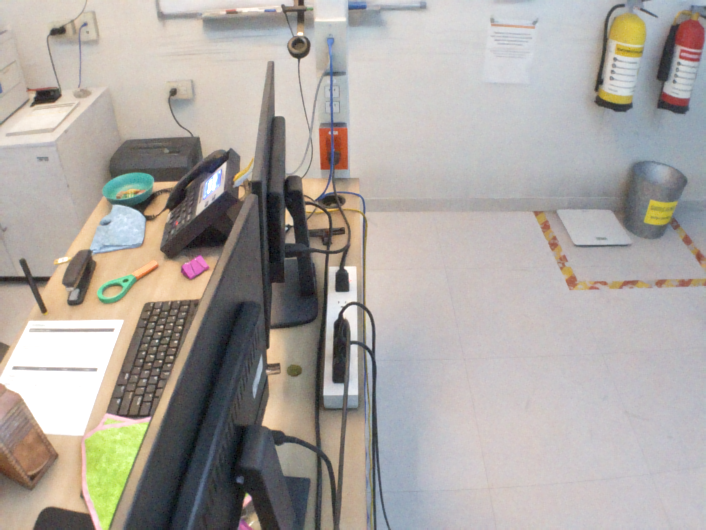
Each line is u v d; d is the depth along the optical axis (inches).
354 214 53.41
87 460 30.60
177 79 91.83
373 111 95.83
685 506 56.55
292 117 96.44
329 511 29.34
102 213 54.39
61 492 29.53
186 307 41.64
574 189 104.97
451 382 73.80
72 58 88.69
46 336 40.10
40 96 86.01
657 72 90.24
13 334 80.81
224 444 19.39
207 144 99.37
